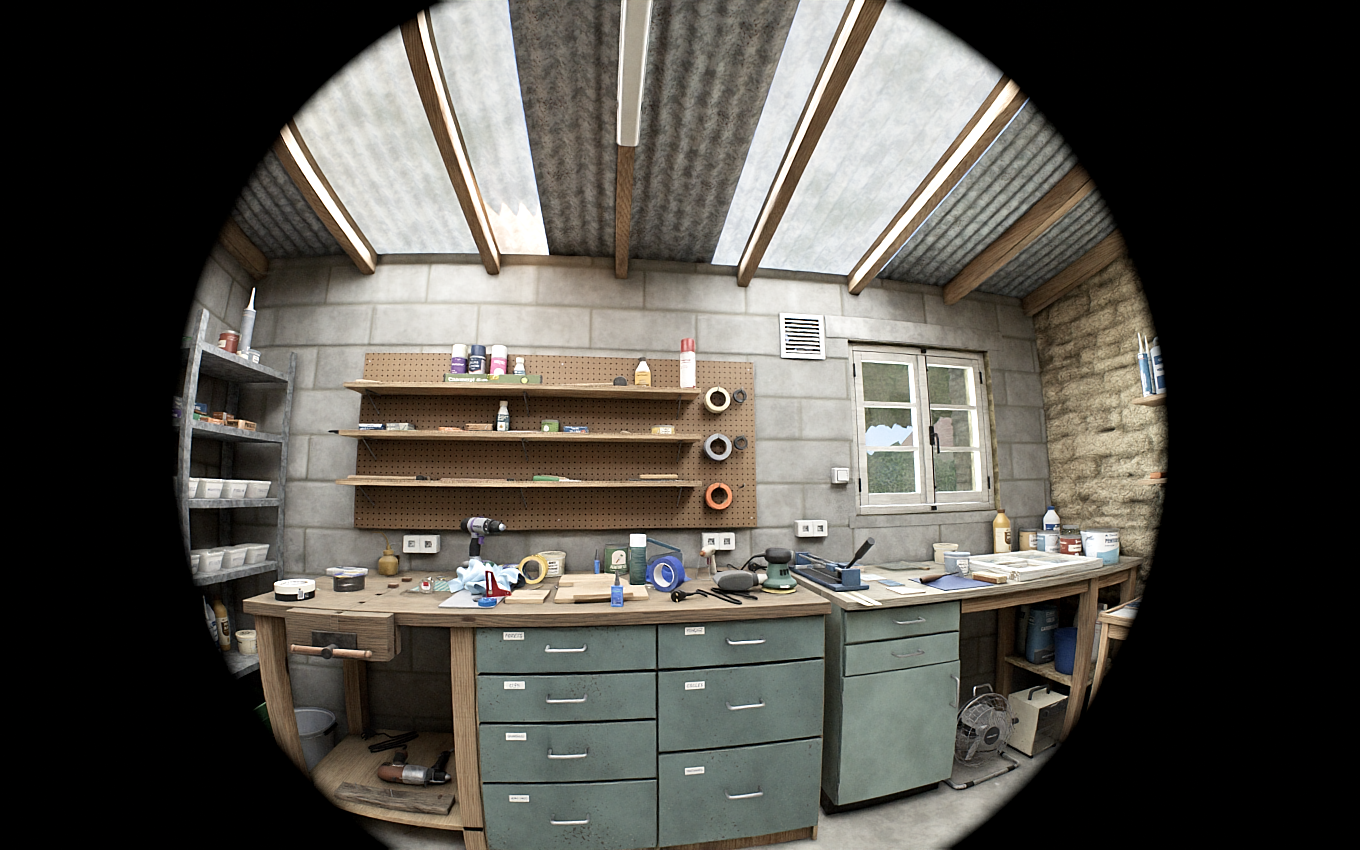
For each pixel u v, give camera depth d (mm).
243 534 1699
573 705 1236
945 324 2258
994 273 2151
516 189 1631
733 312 2106
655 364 1981
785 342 2114
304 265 1862
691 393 1834
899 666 1444
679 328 2059
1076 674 1574
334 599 1255
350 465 1803
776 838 1299
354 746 1502
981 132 1249
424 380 1841
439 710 1740
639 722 1255
